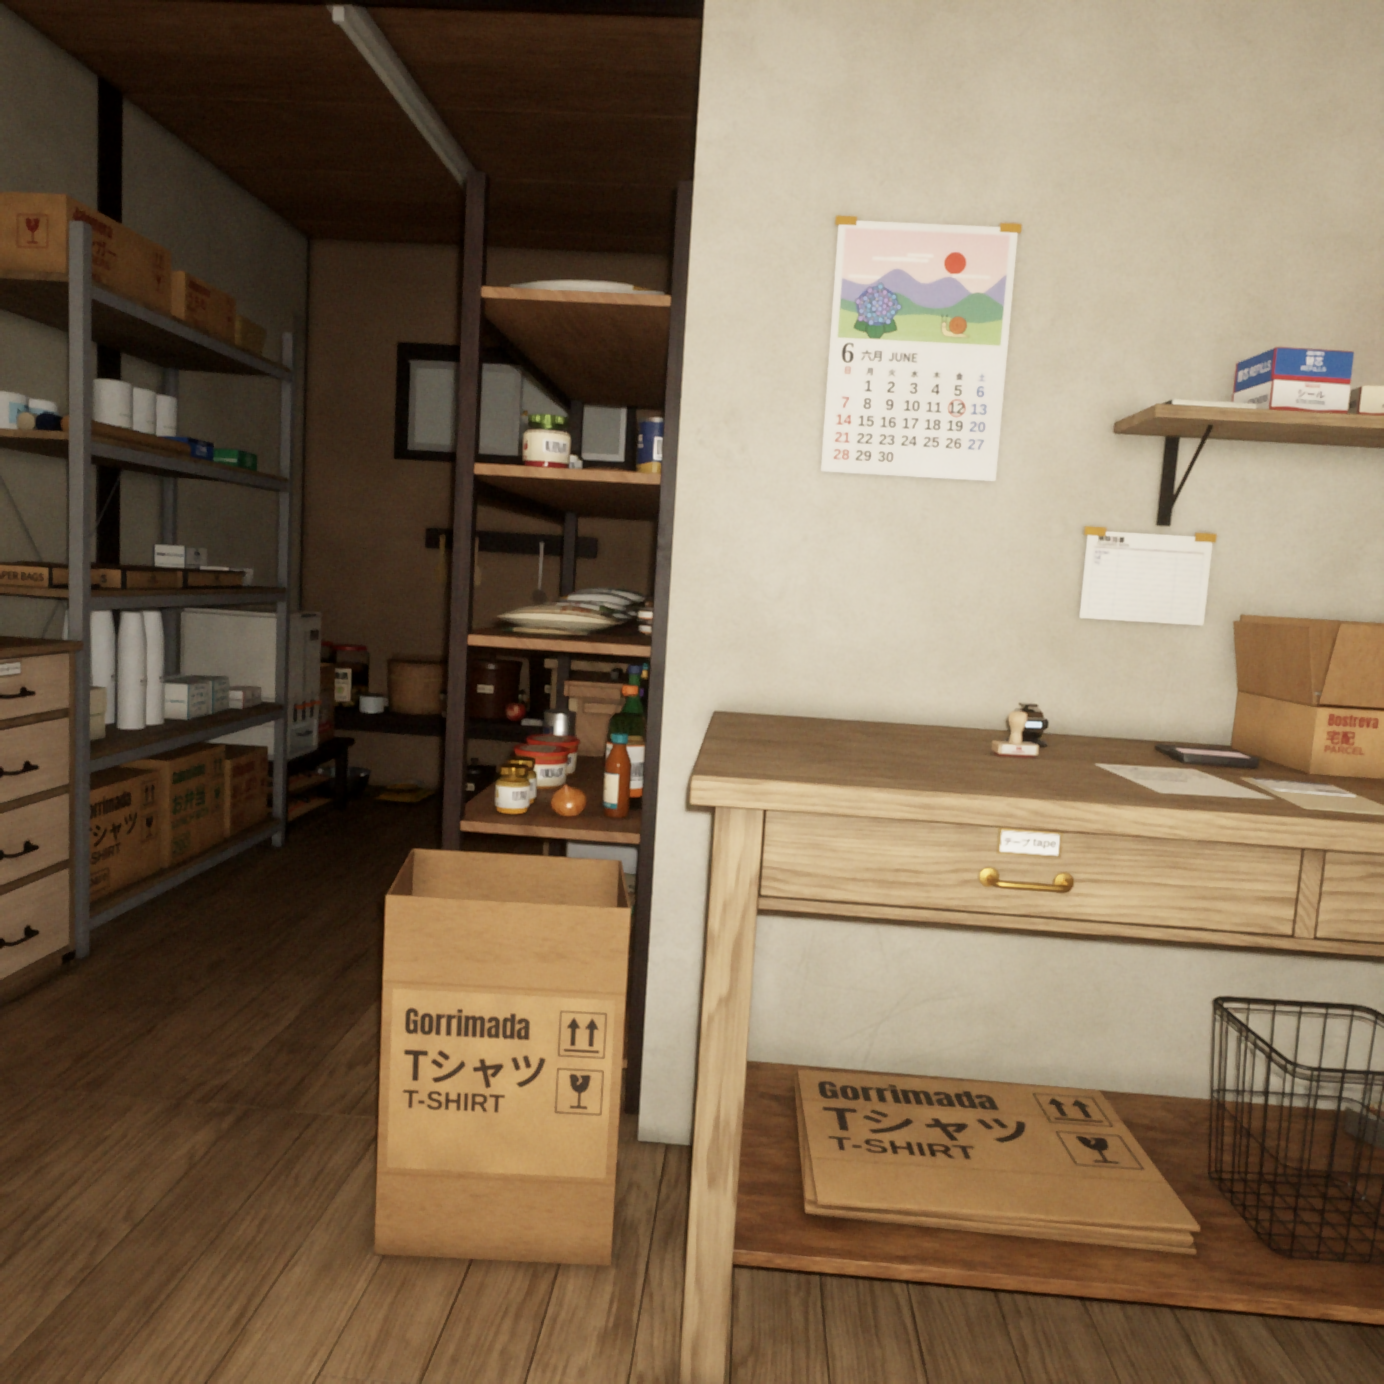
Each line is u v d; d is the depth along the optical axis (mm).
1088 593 1891
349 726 4630
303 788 4257
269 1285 1579
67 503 3303
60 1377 1382
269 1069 2238
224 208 4115
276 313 4601
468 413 2024
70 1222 1696
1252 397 1743
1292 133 1804
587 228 4491
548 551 4923
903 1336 1554
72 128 3210
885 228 1849
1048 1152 1654
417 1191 1653
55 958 2644
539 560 4954
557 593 4964
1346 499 1858
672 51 2929
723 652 1944
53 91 3117
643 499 2446
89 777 2747
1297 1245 1506
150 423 3438
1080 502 1883
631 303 1990
